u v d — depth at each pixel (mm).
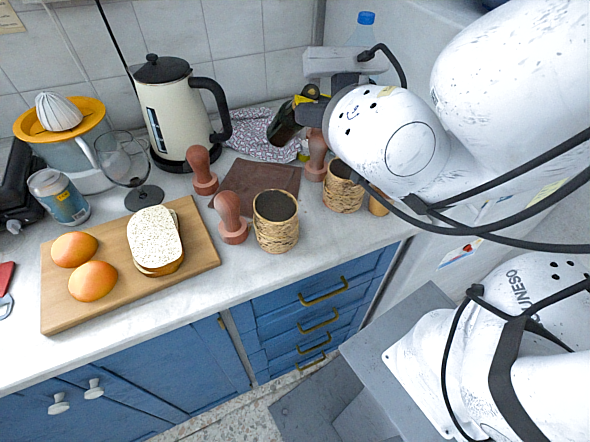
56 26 584
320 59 309
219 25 764
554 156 163
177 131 680
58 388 544
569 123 157
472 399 213
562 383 151
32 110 638
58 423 668
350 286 783
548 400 157
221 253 604
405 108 221
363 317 1059
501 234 915
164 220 589
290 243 593
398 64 272
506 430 191
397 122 221
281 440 1126
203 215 666
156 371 684
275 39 844
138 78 608
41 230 633
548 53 142
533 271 253
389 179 246
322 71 312
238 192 700
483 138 185
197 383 859
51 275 545
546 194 810
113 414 745
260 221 547
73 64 699
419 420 417
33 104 722
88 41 681
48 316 497
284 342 893
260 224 555
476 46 165
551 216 1038
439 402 380
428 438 404
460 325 331
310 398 1203
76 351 482
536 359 174
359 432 844
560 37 138
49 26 637
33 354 478
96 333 501
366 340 485
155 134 690
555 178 197
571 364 150
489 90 163
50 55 671
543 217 976
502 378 185
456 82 175
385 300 1014
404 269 849
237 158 774
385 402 430
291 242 593
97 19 660
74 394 586
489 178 223
